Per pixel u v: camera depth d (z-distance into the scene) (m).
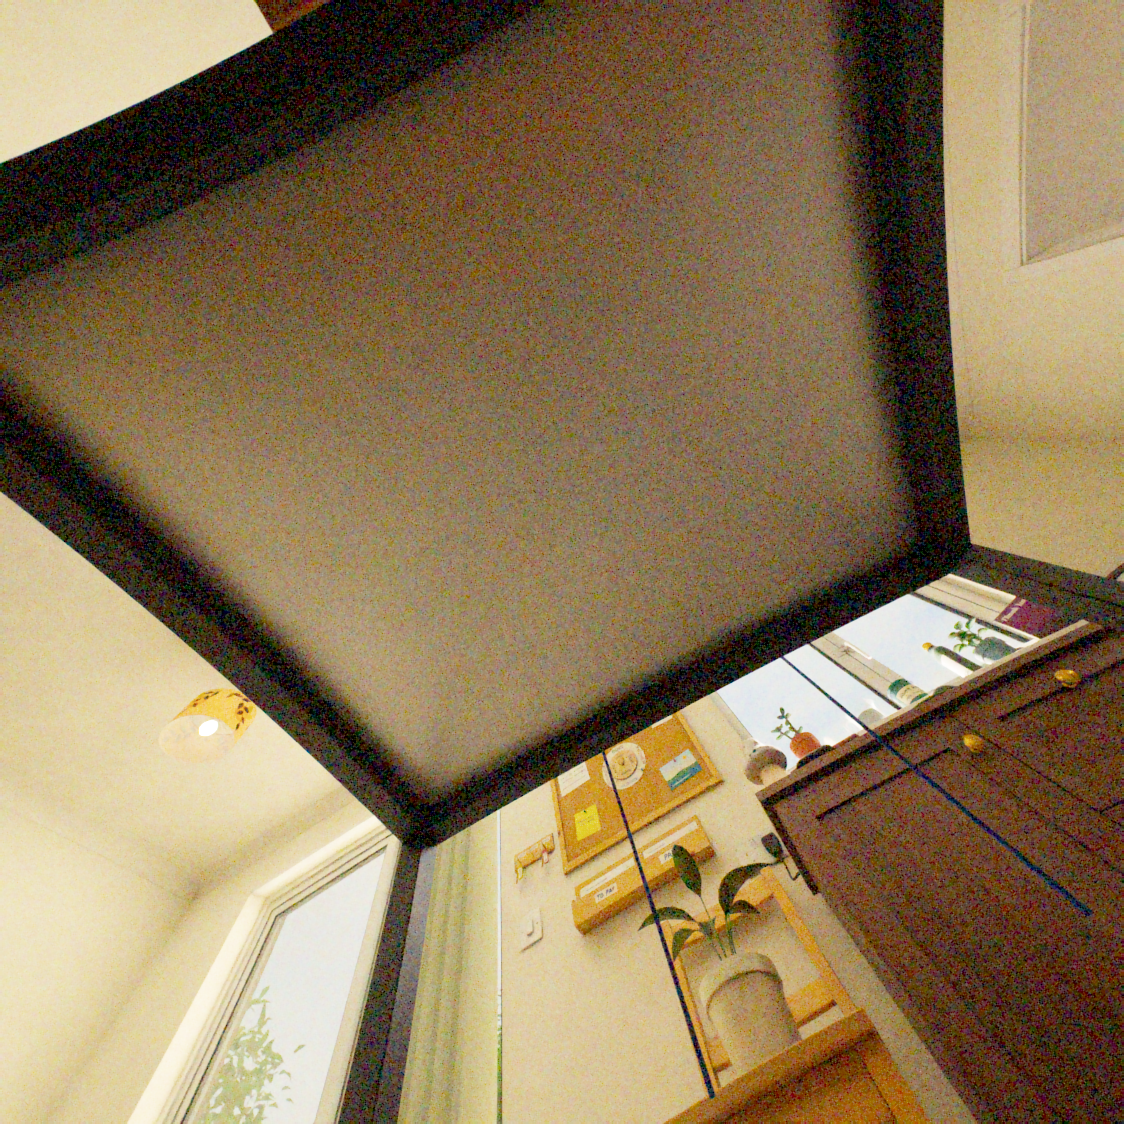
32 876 2.237
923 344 0.569
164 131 0.389
